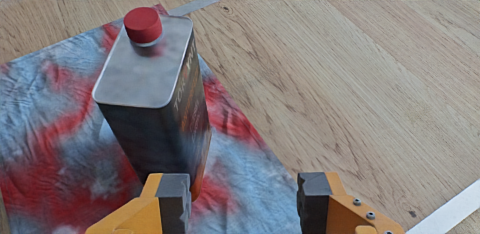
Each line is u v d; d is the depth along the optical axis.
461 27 0.625
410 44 0.604
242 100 0.544
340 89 0.553
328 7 0.660
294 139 0.504
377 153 0.490
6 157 0.494
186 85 0.349
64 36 0.630
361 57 0.589
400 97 0.542
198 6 0.667
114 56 0.332
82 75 0.576
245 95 0.550
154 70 0.321
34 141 0.508
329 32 0.624
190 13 0.658
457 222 0.434
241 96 0.549
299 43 0.610
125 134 0.338
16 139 0.510
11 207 0.454
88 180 0.473
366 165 0.480
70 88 0.561
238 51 0.602
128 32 0.330
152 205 0.124
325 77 0.567
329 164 0.482
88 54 0.601
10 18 0.659
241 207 0.448
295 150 0.494
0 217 0.449
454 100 0.538
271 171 0.475
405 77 0.564
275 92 0.552
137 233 0.120
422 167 0.477
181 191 0.130
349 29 0.627
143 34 0.327
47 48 0.611
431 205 0.448
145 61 0.328
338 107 0.534
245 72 0.576
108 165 0.485
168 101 0.300
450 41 0.606
